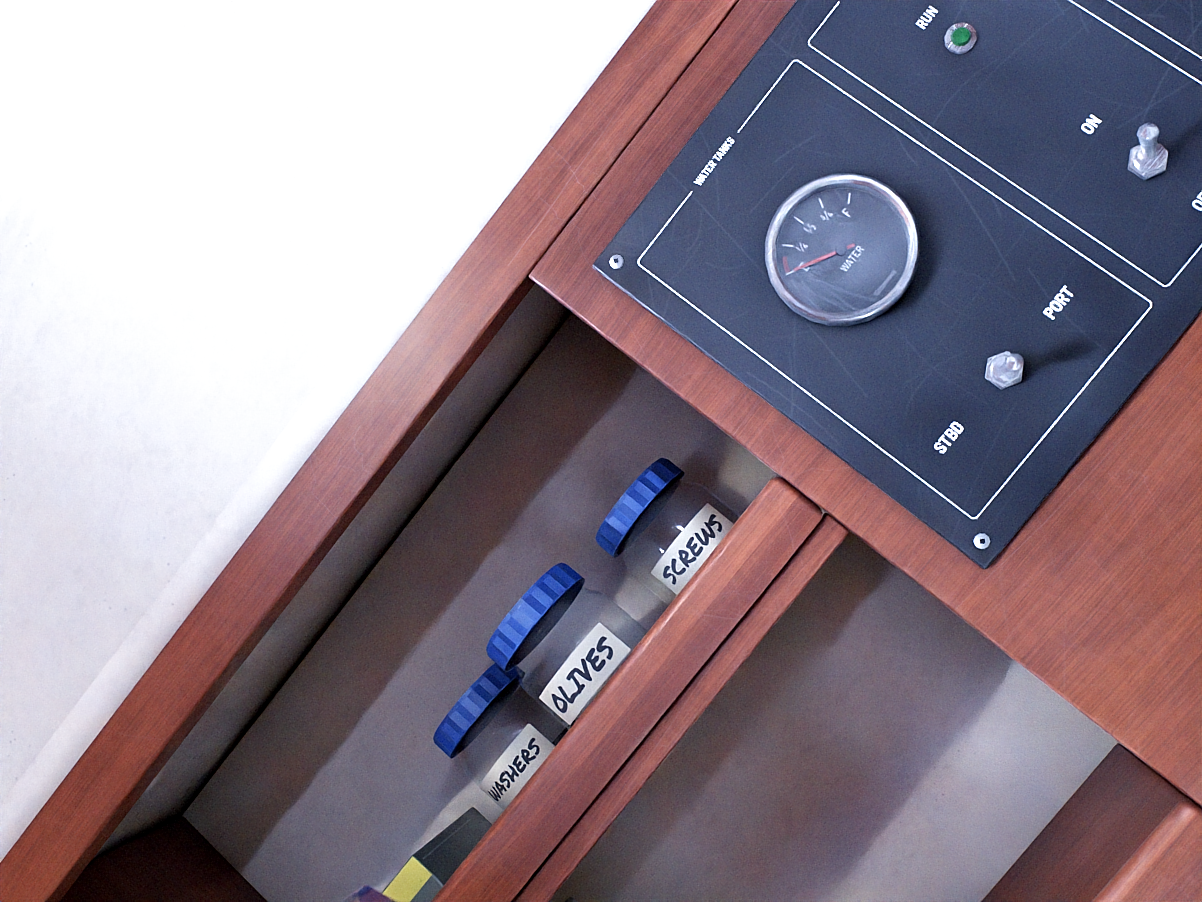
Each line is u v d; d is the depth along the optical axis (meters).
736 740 0.590
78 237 0.461
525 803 0.432
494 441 0.630
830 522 0.417
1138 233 0.395
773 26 0.431
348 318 0.457
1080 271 0.398
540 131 0.446
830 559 0.586
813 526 0.416
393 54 0.449
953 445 0.403
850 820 0.575
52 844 0.474
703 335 0.426
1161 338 0.391
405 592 0.635
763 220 0.424
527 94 0.448
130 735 0.469
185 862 0.620
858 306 0.410
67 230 0.461
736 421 0.424
